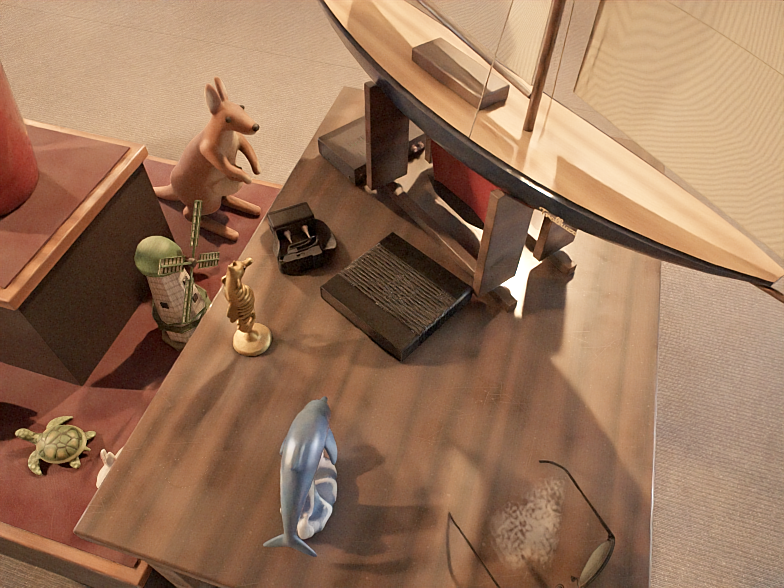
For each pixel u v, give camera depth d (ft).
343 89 4.039
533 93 2.390
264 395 2.627
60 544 3.246
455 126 2.540
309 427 2.065
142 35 9.234
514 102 2.660
